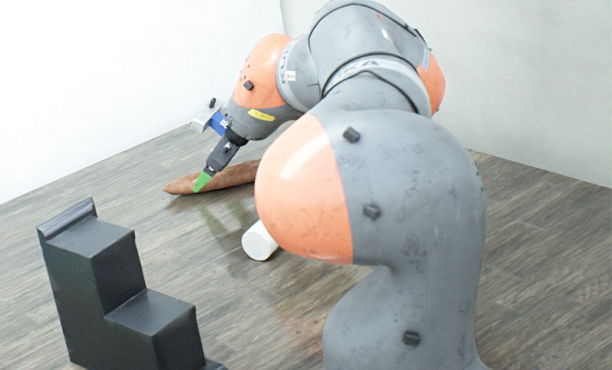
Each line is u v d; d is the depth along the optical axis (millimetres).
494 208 1929
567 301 1630
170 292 1871
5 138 2457
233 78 2772
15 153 2475
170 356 1569
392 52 1493
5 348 1804
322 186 1202
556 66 2166
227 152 2110
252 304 1786
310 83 1774
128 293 1640
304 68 1782
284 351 1647
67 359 1738
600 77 2089
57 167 2537
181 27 2669
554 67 2170
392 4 2487
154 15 2624
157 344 1550
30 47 2461
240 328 1728
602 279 1666
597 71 2091
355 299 1310
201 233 2050
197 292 1854
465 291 1227
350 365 1271
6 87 2442
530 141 2278
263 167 1265
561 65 2155
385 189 1183
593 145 2150
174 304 1604
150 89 2644
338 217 1198
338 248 1214
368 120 1235
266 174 1252
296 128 1290
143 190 2275
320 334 1671
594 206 1871
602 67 2079
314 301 1760
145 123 2649
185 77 2694
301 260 1888
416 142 1200
